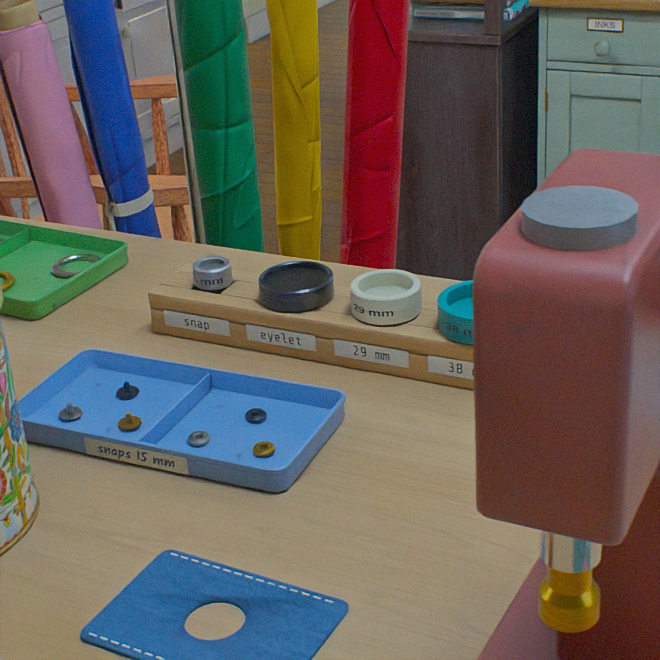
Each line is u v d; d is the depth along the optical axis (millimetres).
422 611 590
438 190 2891
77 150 1114
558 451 370
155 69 3897
